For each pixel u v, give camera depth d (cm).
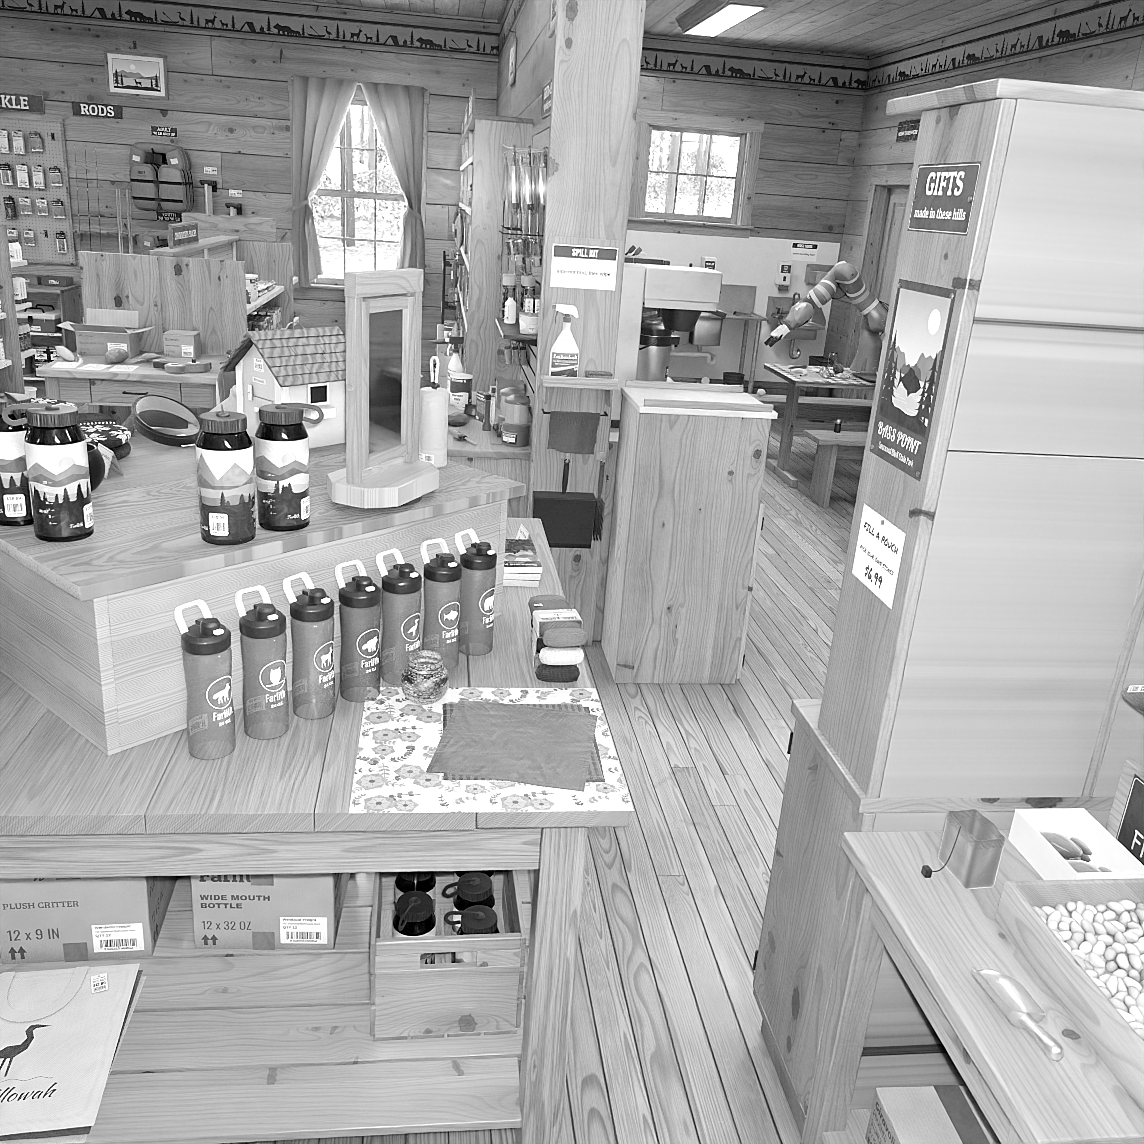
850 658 182.7
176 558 162.8
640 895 274.3
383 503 191.5
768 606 482.8
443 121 830.0
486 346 525.3
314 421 176.7
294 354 228.5
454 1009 202.3
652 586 382.2
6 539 165.7
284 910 221.0
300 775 161.7
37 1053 190.0
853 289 689.2
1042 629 167.2
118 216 817.6
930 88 746.4
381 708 184.0
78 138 802.2
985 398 152.1
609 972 246.1
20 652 178.4
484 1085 194.2
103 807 149.9
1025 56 625.9
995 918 152.8
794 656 430.2
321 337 237.1
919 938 147.3
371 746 171.4
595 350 382.1
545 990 176.1
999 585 163.4
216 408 252.5
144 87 794.5
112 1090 187.3
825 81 855.1
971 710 170.9
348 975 218.6
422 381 899.5
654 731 360.3
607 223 368.7
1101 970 140.3
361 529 187.5
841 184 885.5
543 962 174.0
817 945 194.6
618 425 407.7
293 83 796.5
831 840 189.2
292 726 175.9
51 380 465.6
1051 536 161.5
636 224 874.5
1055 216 144.1
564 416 382.4
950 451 154.4
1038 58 612.2
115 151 808.5
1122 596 166.9
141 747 166.2
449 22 806.1
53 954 215.4
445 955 225.0
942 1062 198.1
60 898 211.1
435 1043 202.9
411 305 197.1
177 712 170.7
